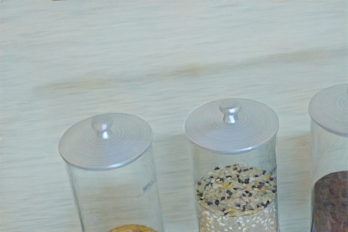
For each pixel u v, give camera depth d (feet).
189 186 3.939
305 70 3.556
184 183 3.924
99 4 3.270
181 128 3.708
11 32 3.320
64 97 3.547
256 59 3.499
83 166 2.875
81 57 3.423
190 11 3.324
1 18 3.276
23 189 3.868
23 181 3.836
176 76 3.523
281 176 3.945
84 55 3.418
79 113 3.608
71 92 3.533
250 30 3.404
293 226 4.173
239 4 3.321
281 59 3.510
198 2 3.300
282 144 3.816
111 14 3.304
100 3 3.268
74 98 3.554
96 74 3.484
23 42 3.355
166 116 3.657
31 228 4.035
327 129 2.927
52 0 3.182
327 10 3.372
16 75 3.455
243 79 3.561
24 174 3.809
